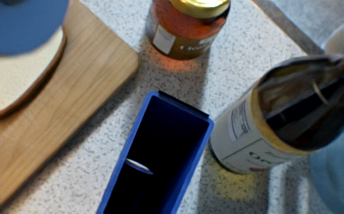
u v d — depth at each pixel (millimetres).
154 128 234
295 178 435
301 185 434
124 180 408
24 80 381
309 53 473
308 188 435
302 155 312
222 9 366
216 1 360
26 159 377
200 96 441
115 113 422
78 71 404
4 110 371
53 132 386
